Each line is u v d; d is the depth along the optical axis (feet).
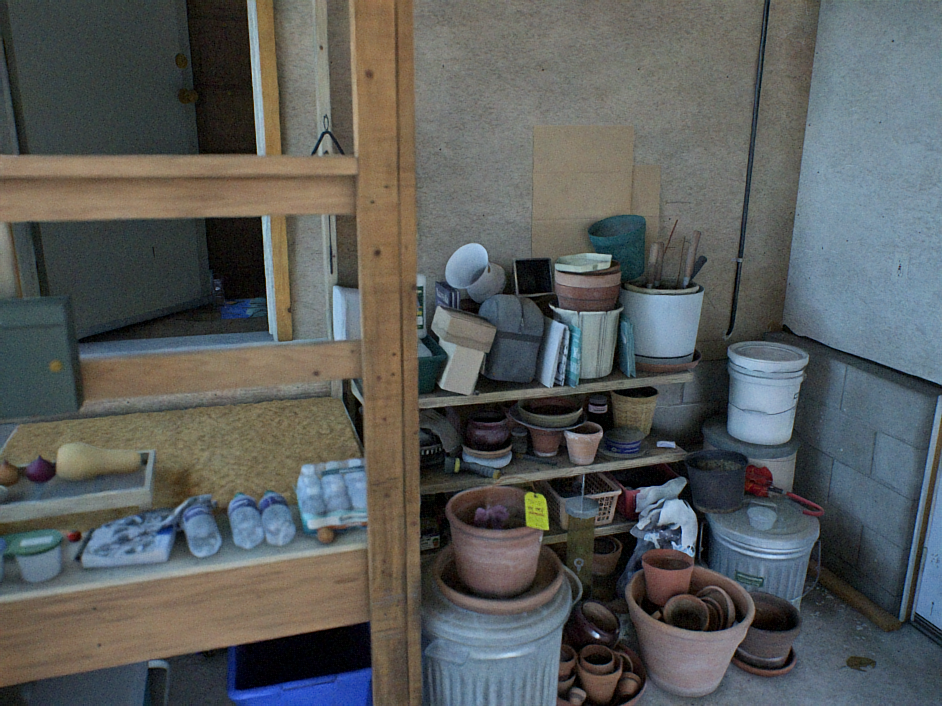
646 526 9.847
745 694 8.732
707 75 10.617
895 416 9.708
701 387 11.996
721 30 10.505
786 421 10.594
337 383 9.863
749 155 11.072
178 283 11.257
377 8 5.347
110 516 6.874
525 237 10.450
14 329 5.054
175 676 8.943
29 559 6.240
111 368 5.571
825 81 10.853
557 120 10.156
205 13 12.661
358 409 10.358
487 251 10.343
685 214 11.078
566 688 8.470
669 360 10.098
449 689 7.032
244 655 8.438
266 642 8.765
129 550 6.142
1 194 5.086
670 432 12.045
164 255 10.959
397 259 5.849
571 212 10.496
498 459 9.826
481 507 7.552
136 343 9.683
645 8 10.112
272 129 9.102
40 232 9.221
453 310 9.410
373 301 5.879
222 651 9.243
